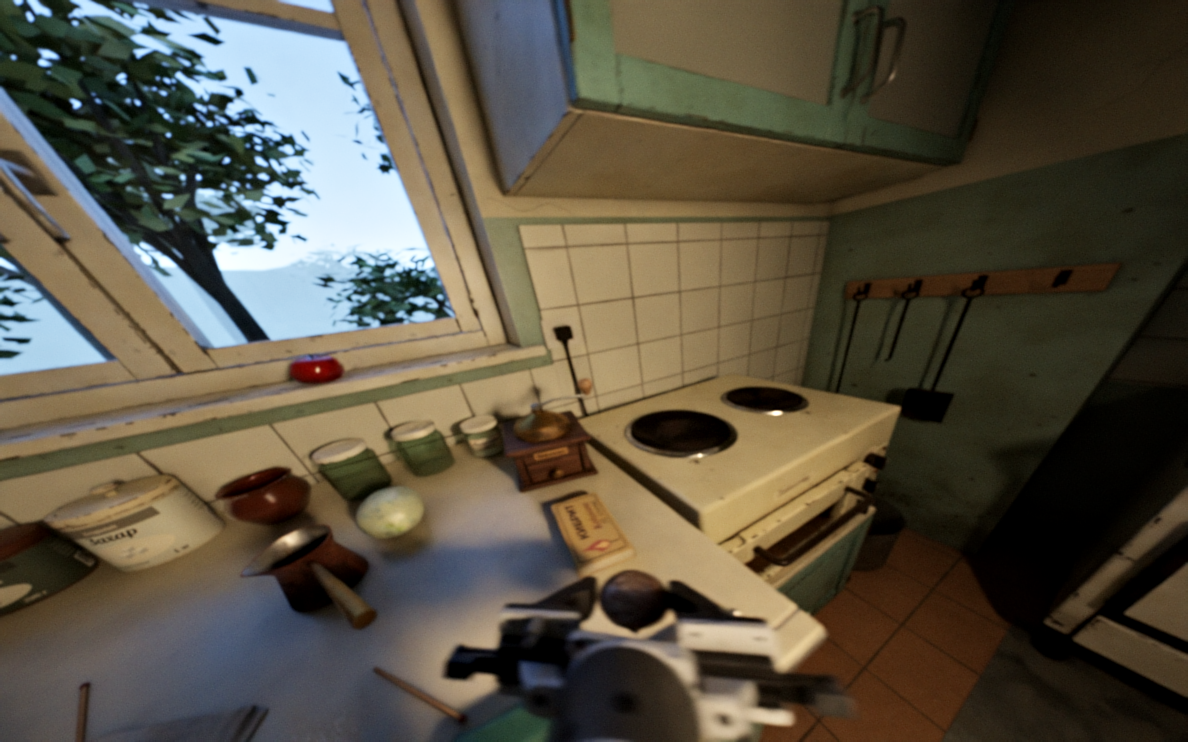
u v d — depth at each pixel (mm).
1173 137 531
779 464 449
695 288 816
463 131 488
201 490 489
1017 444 822
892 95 690
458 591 314
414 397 588
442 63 450
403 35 487
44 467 411
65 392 459
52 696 260
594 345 734
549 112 340
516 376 669
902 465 1069
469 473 533
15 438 385
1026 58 613
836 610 890
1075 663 721
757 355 1052
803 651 235
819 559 642
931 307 860
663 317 801
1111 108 564
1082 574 674
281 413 509
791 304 1038
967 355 837
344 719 223
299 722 225
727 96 364
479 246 634
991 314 775
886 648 790
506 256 582
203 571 380
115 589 368
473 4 386
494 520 410
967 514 970
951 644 783
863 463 551
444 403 618
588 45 283
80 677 273
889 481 1124
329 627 292
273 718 229
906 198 821
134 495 381
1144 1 511
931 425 960
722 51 496
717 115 367
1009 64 630
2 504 400
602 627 265
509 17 335
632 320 759
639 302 749
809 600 744
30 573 356
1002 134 666
